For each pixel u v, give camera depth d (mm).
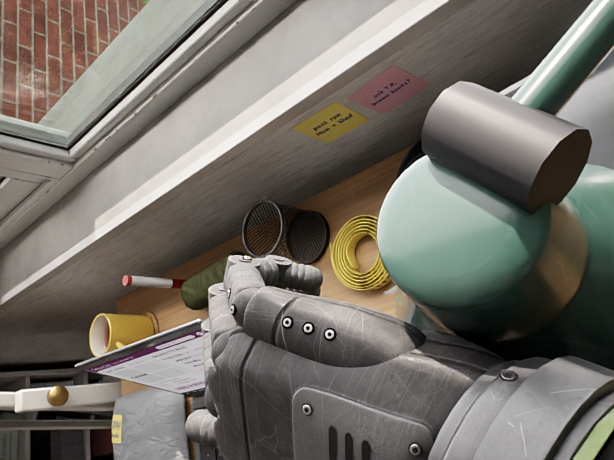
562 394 109
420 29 517
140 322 1037
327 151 786
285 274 202
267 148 746
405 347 139
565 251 129
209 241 1065
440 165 137
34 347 1731
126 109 786
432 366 134
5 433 1874
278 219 810
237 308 160
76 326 1556
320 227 797
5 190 968
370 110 697
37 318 1396
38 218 1057
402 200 139
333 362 145
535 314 135
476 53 618
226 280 185
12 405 1026
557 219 126
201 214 928
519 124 117
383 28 533
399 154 723
